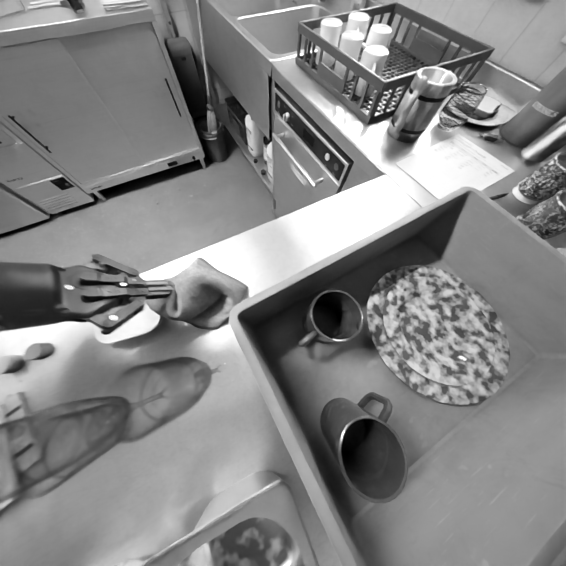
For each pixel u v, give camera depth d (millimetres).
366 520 240
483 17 604
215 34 1077
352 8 868
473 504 199
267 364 288
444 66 540
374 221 442
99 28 918
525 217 406
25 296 170
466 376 298
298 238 422
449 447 268
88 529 245
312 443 279
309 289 330
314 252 408
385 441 231
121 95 1149
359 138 560
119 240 1471
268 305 273
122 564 221
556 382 270
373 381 311
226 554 237
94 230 1505
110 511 252
